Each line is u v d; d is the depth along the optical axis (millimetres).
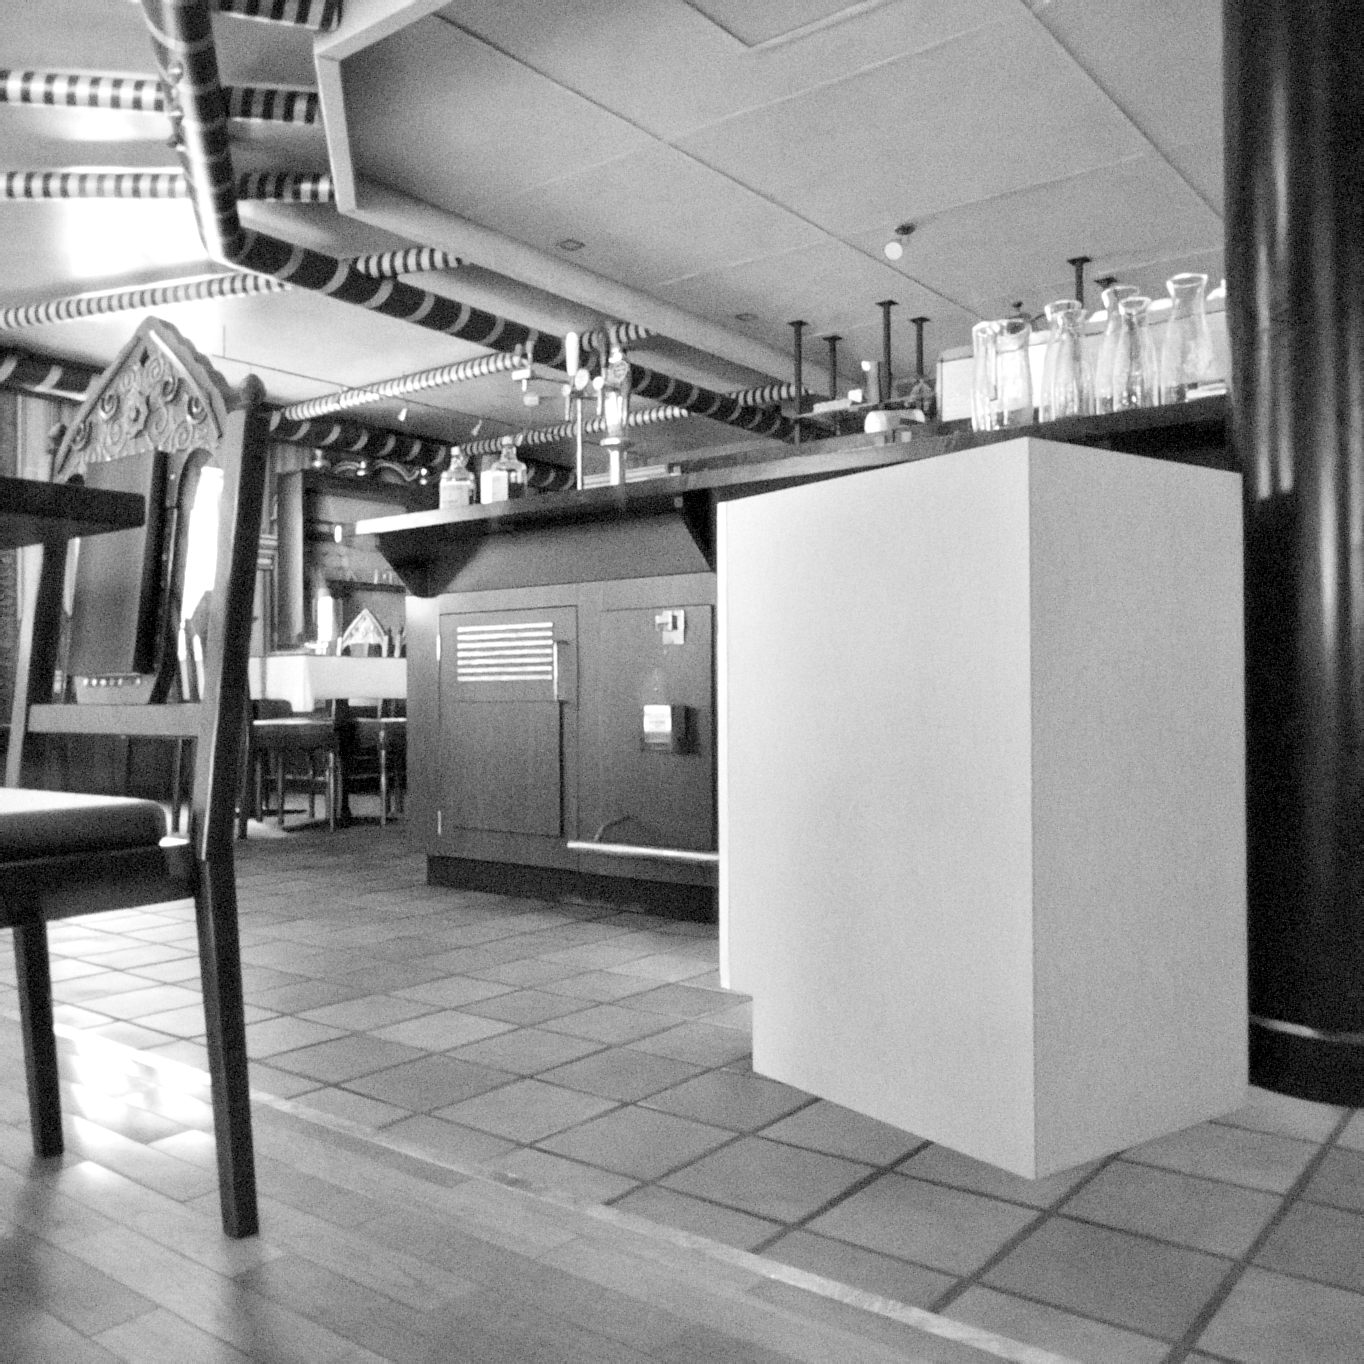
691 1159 1537
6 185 4042
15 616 6390
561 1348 1090
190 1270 1243
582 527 3336
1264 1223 1340
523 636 3463
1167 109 3712
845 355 6382
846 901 1724
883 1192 1431
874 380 5569
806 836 1794
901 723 1637
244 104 3492
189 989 2454
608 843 3090
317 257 4668
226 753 1302
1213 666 1681
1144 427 2197
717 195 4330
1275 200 1787
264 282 4993
